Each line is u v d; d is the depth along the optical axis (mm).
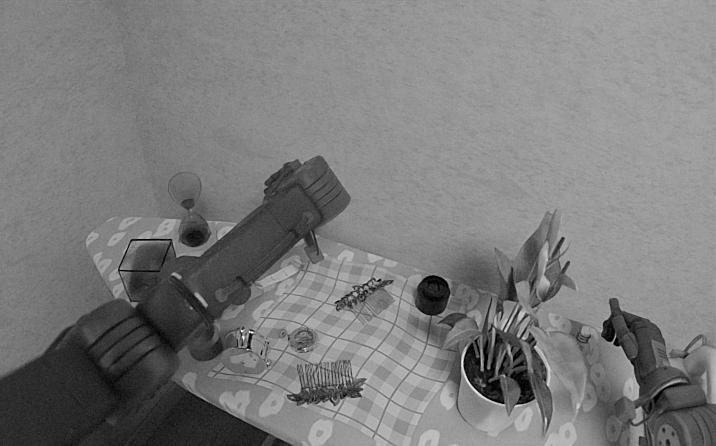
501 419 568
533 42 593
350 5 670
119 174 1028
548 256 475
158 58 887
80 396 303
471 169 752
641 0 497
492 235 809
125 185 1058
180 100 930
